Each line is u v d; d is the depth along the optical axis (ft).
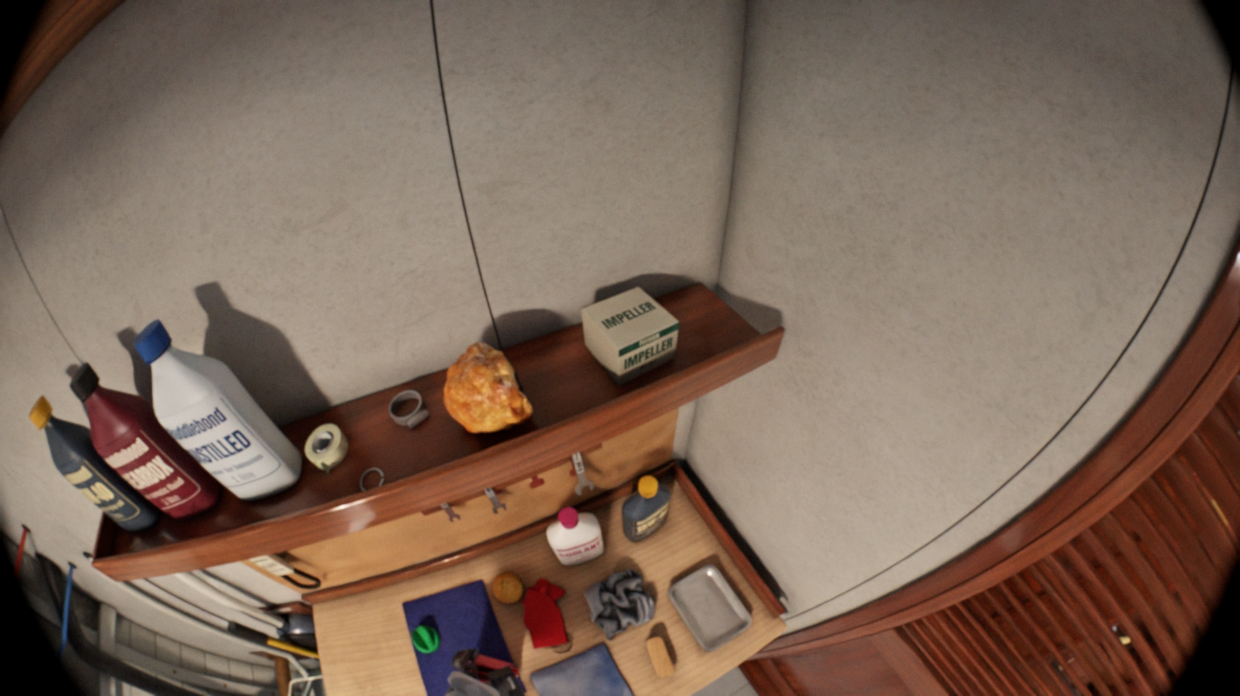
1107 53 0.256
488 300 1.516
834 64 1.041
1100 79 0.308
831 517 1.740
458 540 2.370
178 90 0.487
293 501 1.006
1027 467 0.742
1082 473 0.530
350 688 1.569
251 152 0.750
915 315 1.099
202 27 0.438
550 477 2.404
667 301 1.927
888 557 1.382
